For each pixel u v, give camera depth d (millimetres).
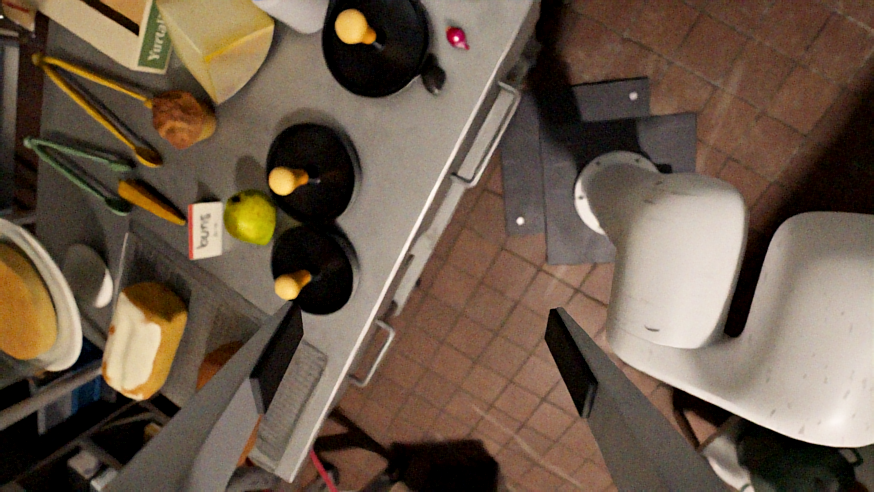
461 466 1716
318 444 1923
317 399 610
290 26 455
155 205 562
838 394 207
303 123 457
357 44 420
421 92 438
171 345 587
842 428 210
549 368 1474
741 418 1089
